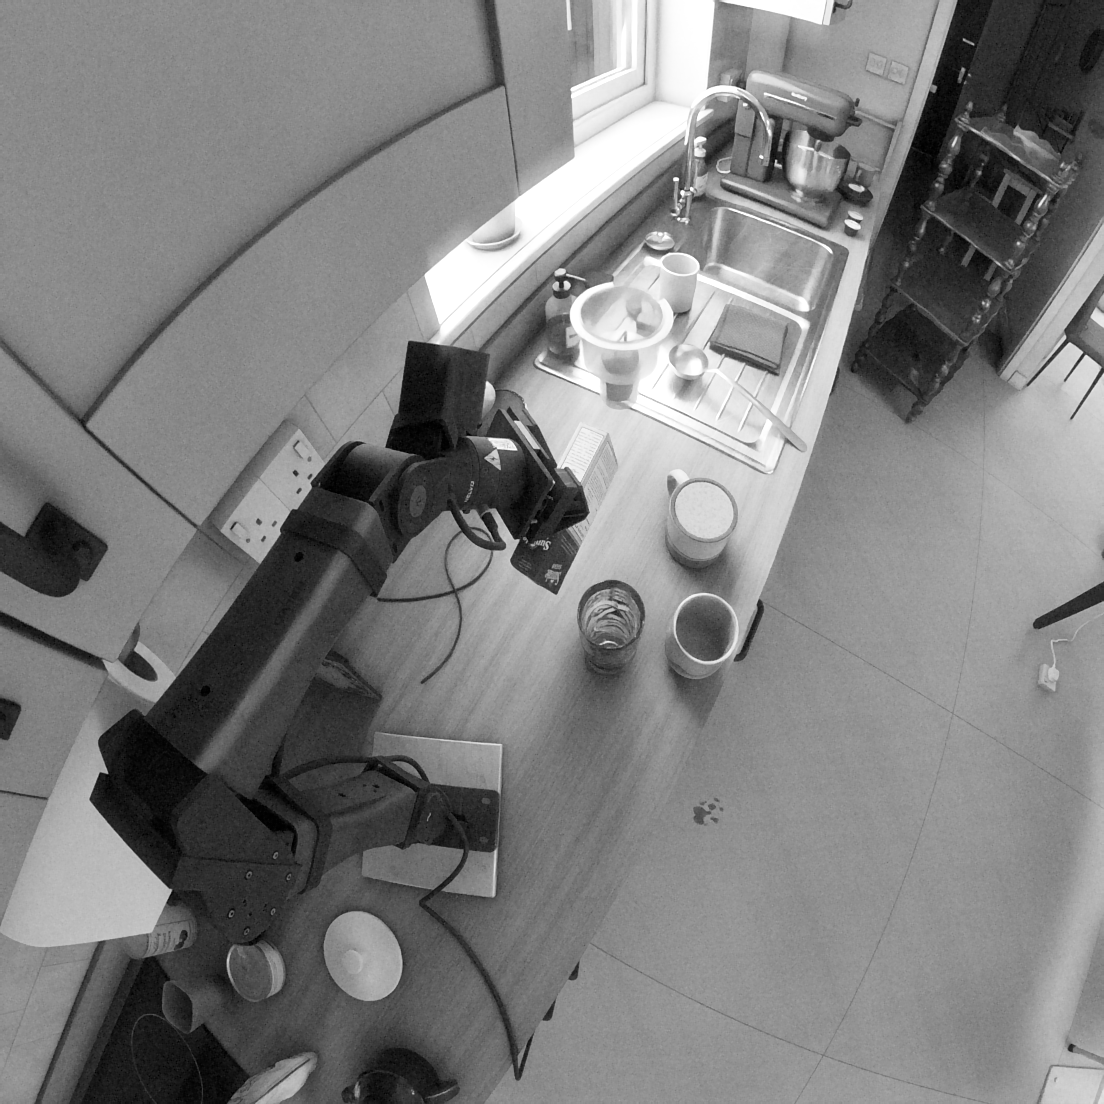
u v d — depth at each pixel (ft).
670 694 2.040
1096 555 5.112
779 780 4.451
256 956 1.490
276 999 1.492
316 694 2.107
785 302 3.947
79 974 1.173
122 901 0.743
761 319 2.931
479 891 1.694
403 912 1.698
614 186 2.859
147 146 0.280
